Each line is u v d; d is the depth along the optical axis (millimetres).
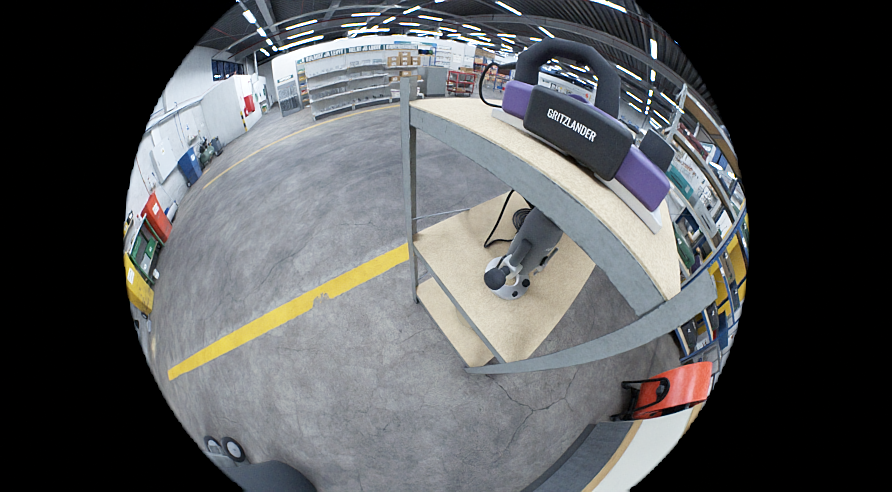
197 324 585
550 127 170
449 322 828
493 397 724
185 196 1703
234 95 2655
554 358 230
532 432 574
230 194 1590
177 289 631
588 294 1093
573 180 150
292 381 652
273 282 990
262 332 773
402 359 833
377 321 943
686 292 51
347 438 526
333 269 1108
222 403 332
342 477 346
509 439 565
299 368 710
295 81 3702
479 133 195
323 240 1240
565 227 156
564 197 145
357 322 926
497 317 461
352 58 2816
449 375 797
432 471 454
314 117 3178
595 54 87
